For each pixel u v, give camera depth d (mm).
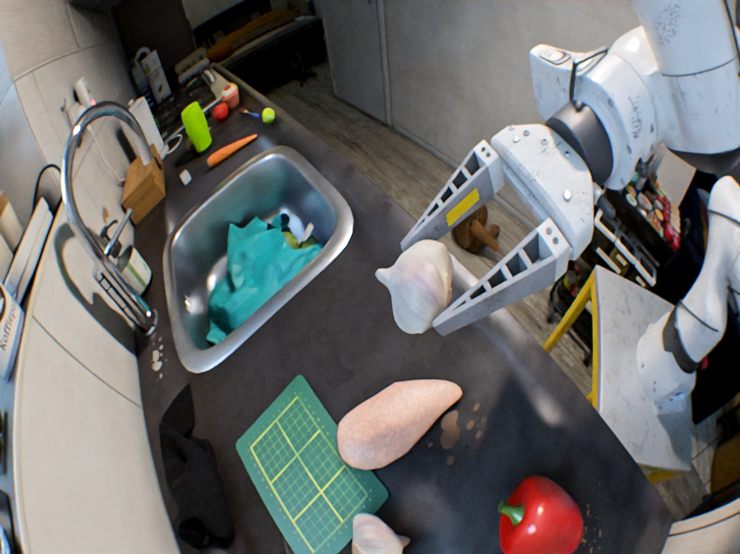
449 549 241
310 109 2734
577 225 143
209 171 674
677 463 252
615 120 129
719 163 61
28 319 131
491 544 234
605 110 134
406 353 366
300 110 2762
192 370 383
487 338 361
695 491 511
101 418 232
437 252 210
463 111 1621
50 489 83
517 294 171
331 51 2393
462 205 215
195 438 326
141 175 606
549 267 151
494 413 311
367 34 1881
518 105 1263
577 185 147
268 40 2878
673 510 559
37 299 159
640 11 77
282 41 2966
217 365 385
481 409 316
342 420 317
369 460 285
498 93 1331
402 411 307
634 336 422
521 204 1593
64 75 273
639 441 318
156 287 486
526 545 178
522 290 168
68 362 200
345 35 2092
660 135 119
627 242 889
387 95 2142
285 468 303
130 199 579
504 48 1138
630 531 178
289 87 3200
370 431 299
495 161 196
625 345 419
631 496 203
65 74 279
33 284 159
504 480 269
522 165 177
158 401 358
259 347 394
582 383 1106
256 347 394
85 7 366
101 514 145
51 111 225
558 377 316
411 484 285
